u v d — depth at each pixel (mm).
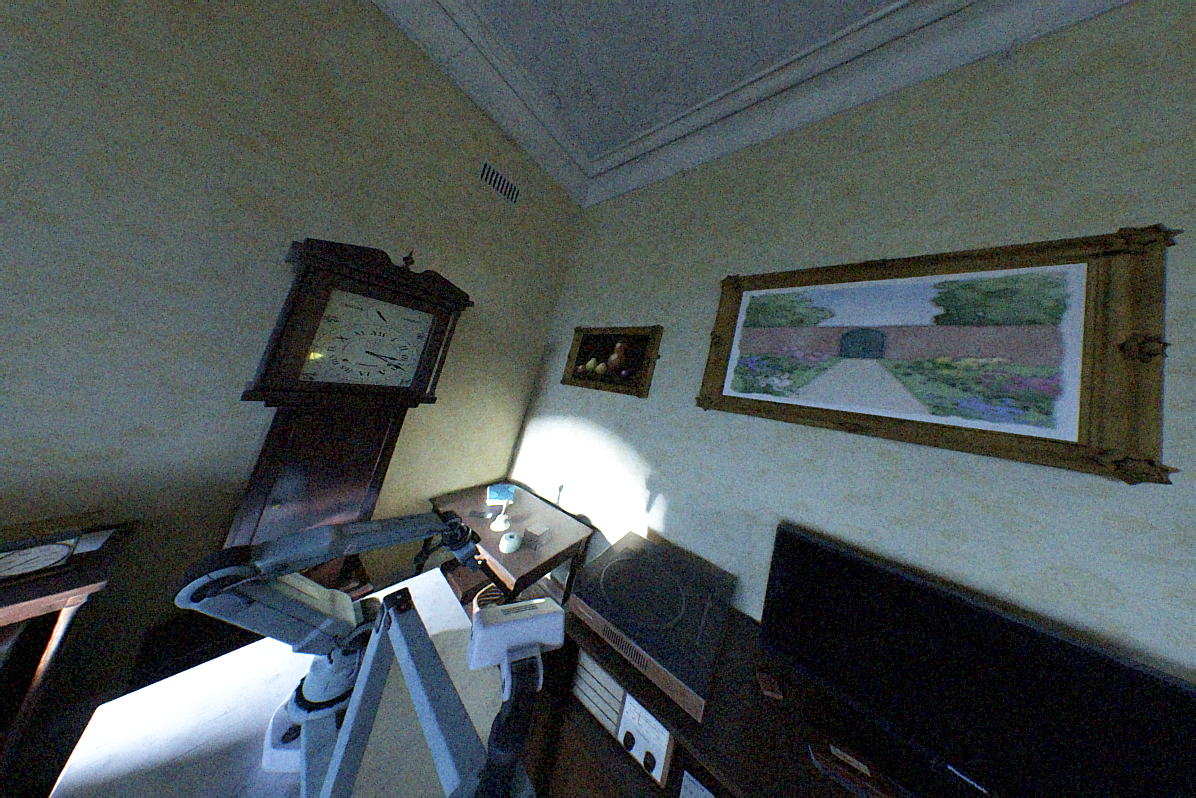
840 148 1077
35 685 514
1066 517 619
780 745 559
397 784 457
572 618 784
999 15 851
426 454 1336
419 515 635
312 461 843
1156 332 581
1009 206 782
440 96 1171
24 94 574
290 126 860
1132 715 438
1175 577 538
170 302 739
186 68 711
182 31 699
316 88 891
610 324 1558
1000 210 790
